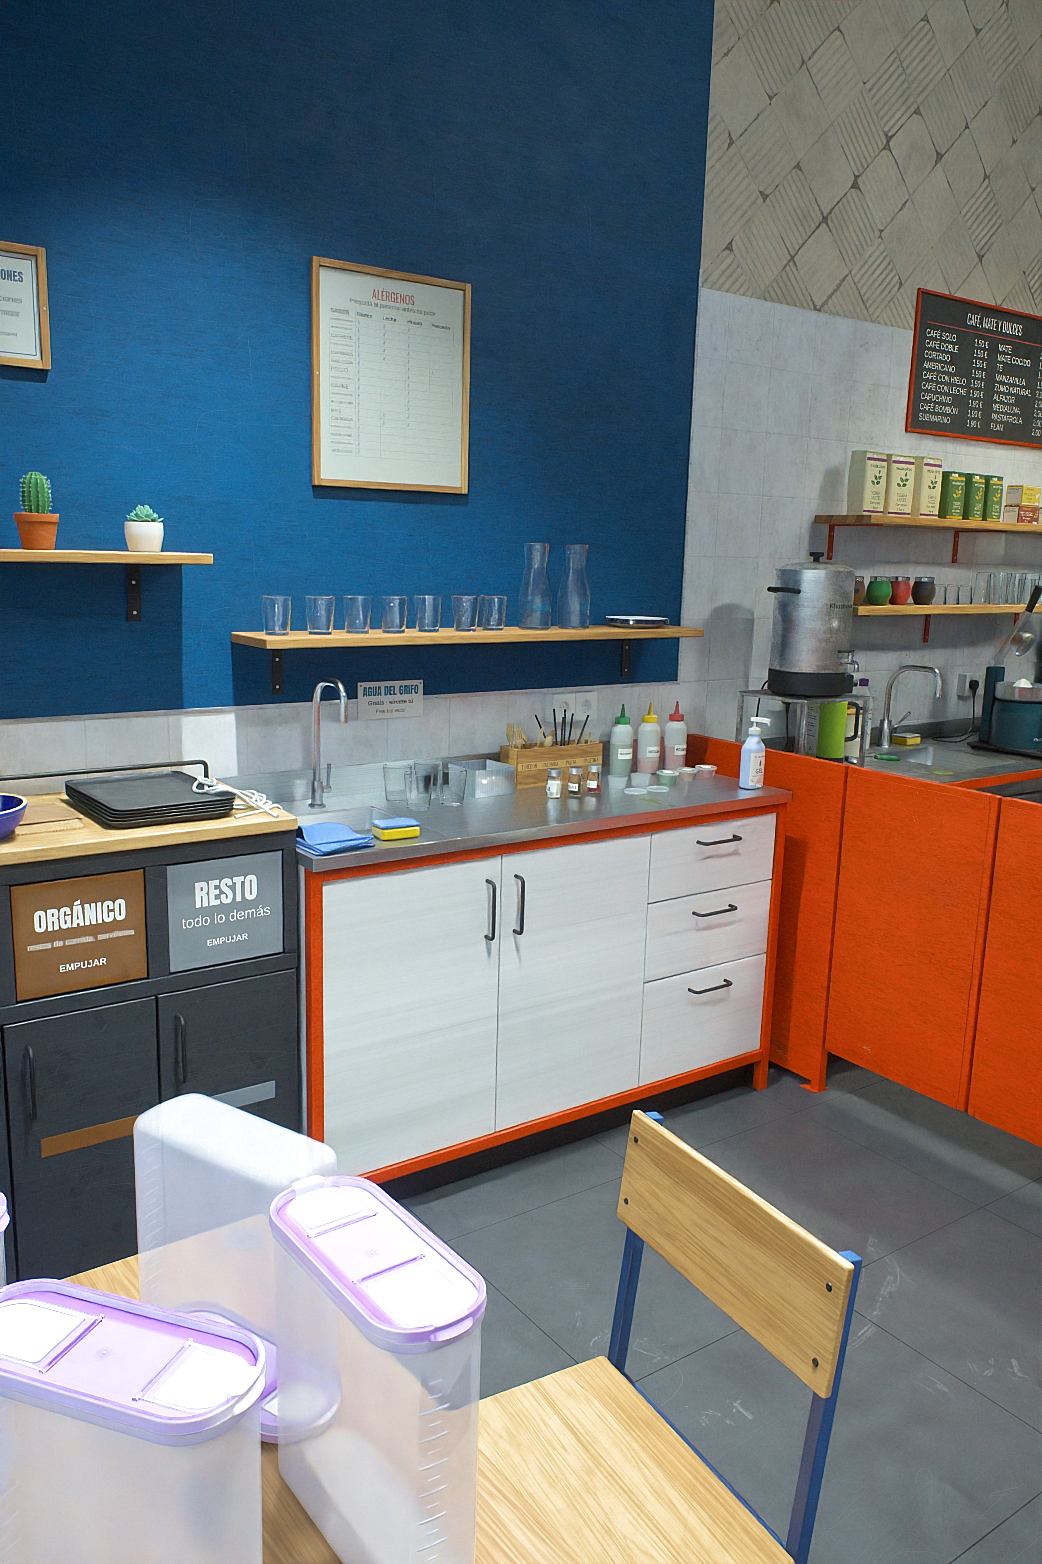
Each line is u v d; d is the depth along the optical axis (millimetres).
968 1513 1994
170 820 2439
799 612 3568
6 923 2239
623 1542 1358
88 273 2572
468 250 3094
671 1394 2257
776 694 3681
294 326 2859
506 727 3437
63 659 2684
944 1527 1963
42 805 2566
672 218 3460
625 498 3543
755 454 3821
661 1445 1507
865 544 4210
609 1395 1594
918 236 4086
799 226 3756
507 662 3399
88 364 2604
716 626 3856
